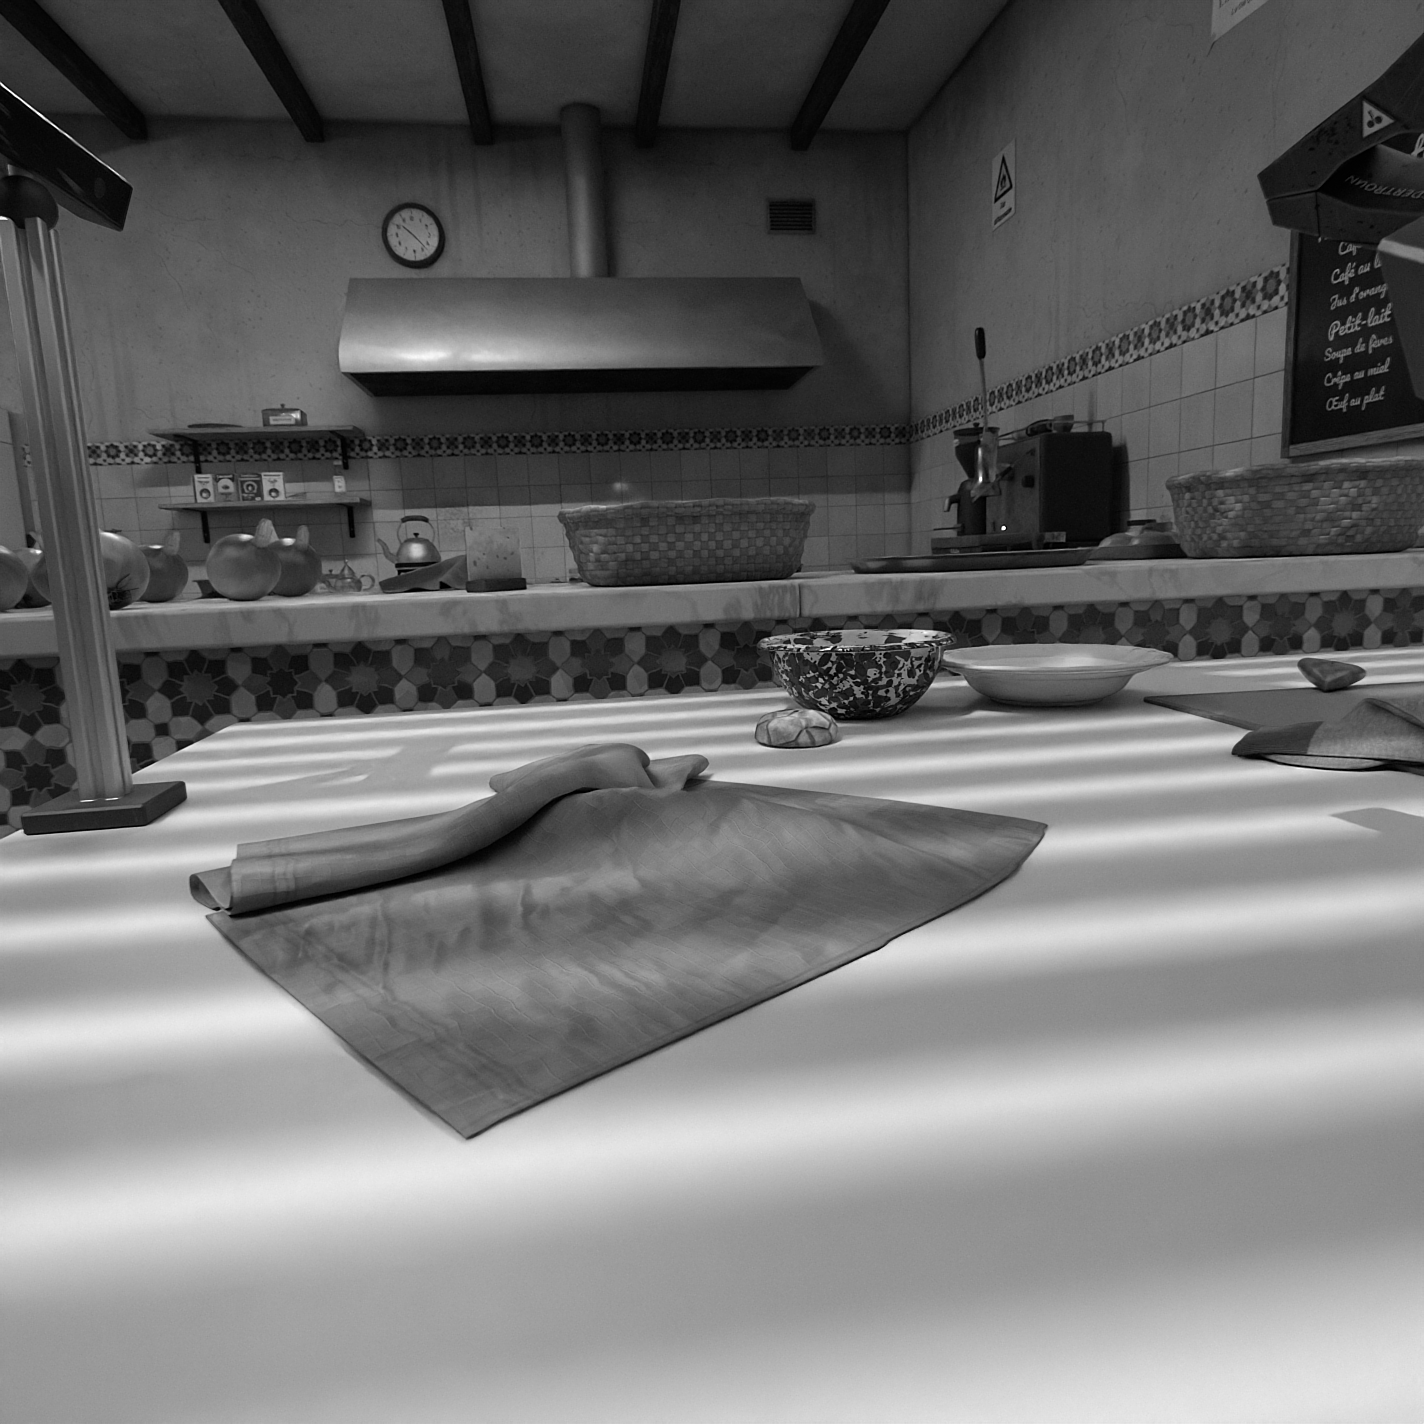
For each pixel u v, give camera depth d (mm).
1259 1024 250
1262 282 2380
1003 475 3007
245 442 4449
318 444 4496
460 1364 153
